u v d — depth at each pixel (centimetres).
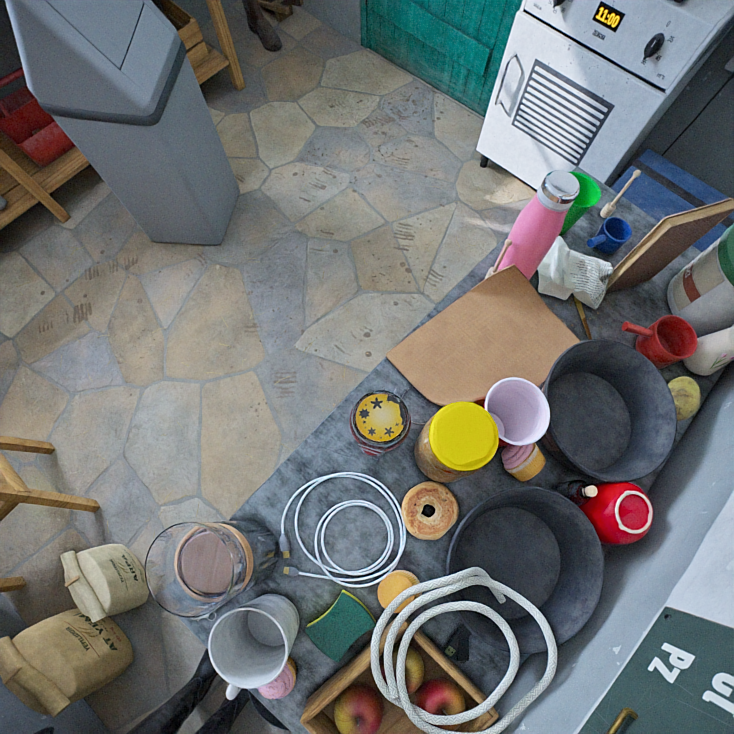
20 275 161.5
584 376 64.0
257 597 56.3
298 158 175.9
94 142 113.1
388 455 61.3
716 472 50.3
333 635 52.5
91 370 150.1
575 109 123.0
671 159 141.0
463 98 181.5
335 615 53.2
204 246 163.9
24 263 163.1
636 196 120.0
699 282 60.1
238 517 59.0
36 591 129.5
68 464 140.8
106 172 124.6
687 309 63.9
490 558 57.2
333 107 184.8
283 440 143.6
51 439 143.1
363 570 56.9
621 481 51.7
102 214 169.2
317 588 56.6
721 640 31.3
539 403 52.0
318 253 162.3
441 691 47.8
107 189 172.9
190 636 126.8
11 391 148.0
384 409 53.3
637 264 59.7
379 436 52.4
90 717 118.3
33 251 164.6
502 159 158.9
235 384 148.4
